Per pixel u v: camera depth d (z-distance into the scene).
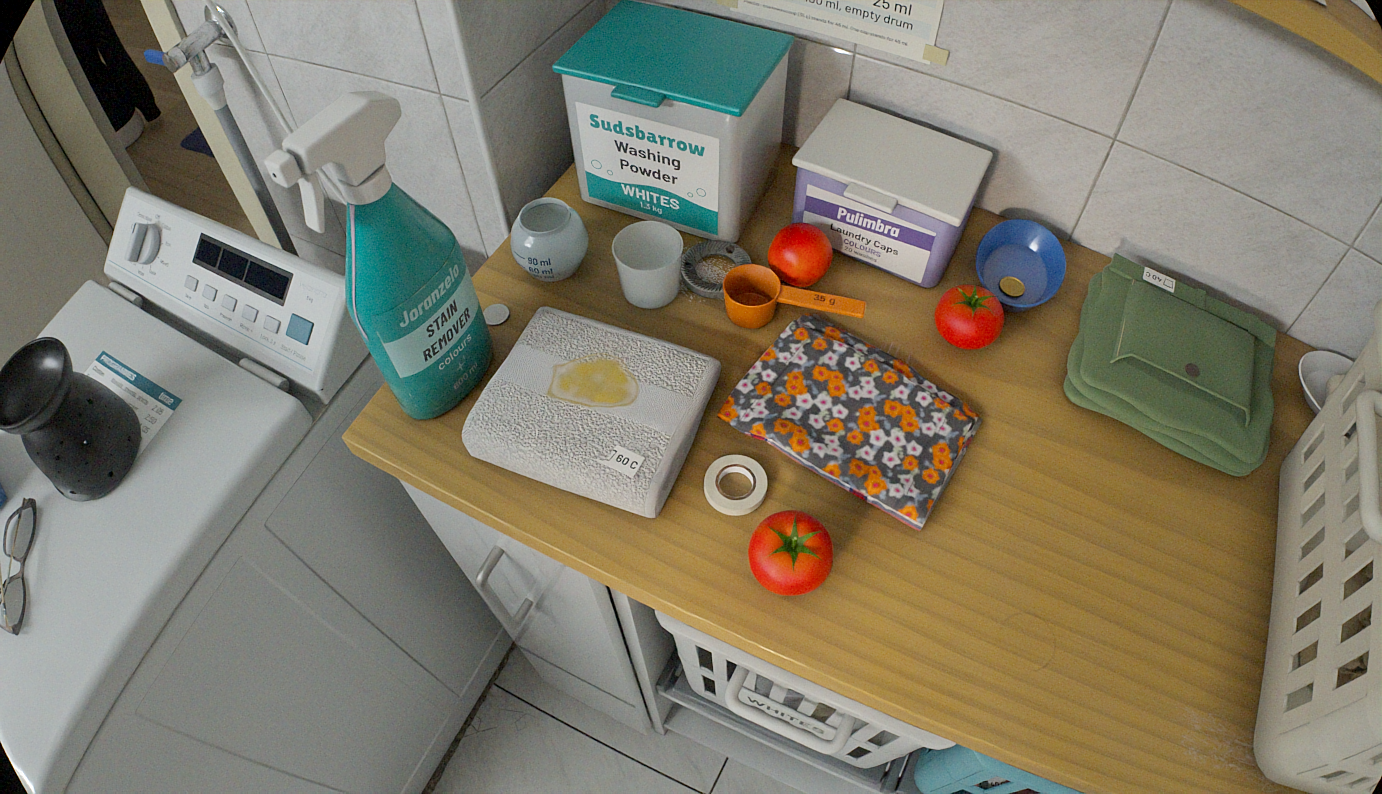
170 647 0.587
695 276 0.697
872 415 0.606
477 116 0.665
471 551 0.756
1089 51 0.583
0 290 1.257
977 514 0.576
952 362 0.654
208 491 0.607
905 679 0.509
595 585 0.656
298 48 0.695
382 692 0.985
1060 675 0.506
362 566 0.846
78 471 0.561
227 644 0.664
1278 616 0.495
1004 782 0.765
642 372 0.600
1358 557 0.402
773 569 0.512
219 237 0.714
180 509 0.596
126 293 0.746
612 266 0.715
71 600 0.542
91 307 0.725
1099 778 0.464
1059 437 0.613
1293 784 0.428
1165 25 0.531
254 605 0.687
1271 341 0.622
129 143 2.245
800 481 0.593
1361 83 0.461
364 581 0.860
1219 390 0.573
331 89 0.726
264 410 0.652
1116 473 0.594
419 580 0.981
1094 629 0.523
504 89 0.682
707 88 0.608
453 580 1.073
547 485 0.591
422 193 0.801
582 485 0.560
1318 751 0.375
